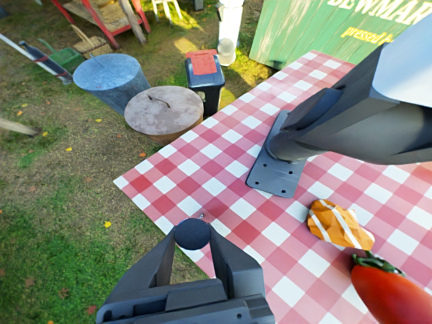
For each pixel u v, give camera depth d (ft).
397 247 0.501
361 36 2.928
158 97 1.909
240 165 0.645
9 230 3.321
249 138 0.694
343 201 0.566
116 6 5.078
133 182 0.643
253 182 0.580
